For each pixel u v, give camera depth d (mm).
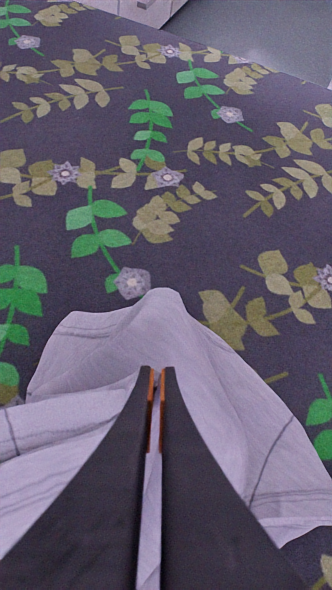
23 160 414
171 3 1826
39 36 533
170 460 97
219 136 472
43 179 404
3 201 384
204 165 443
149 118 473
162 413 132
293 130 495
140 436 107
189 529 75
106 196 403
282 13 2259
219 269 374
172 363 225
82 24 560
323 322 359
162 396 134
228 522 77
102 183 411
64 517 76
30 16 555
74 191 401
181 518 77
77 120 455
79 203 394
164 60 539
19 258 354
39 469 179
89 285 349
